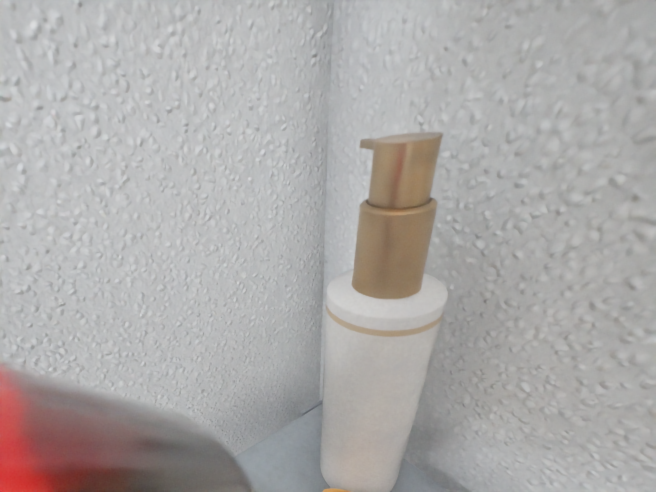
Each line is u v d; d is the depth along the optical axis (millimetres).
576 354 166
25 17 136
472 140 166
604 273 148
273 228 241
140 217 190
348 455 214
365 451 206
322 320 315
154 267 208
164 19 157
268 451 281
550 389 181
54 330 193
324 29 198
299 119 214
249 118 197
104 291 198
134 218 189
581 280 154
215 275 233
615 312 150
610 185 137
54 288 183
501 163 160
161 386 252
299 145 222
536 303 171
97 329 206
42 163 157
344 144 223
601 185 139
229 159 202
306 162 231
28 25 137
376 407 183
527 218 160
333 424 210
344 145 223
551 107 142
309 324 309
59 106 151
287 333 299
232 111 190
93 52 149
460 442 242
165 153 182
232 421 313
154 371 242
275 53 189
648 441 160
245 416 320
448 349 221
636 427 161
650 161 128
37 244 170
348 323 163
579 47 131
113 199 179
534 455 203
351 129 214
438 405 245
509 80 148
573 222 149
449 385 231
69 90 151
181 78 171
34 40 139
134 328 219
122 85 159
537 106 144
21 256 168
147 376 241
